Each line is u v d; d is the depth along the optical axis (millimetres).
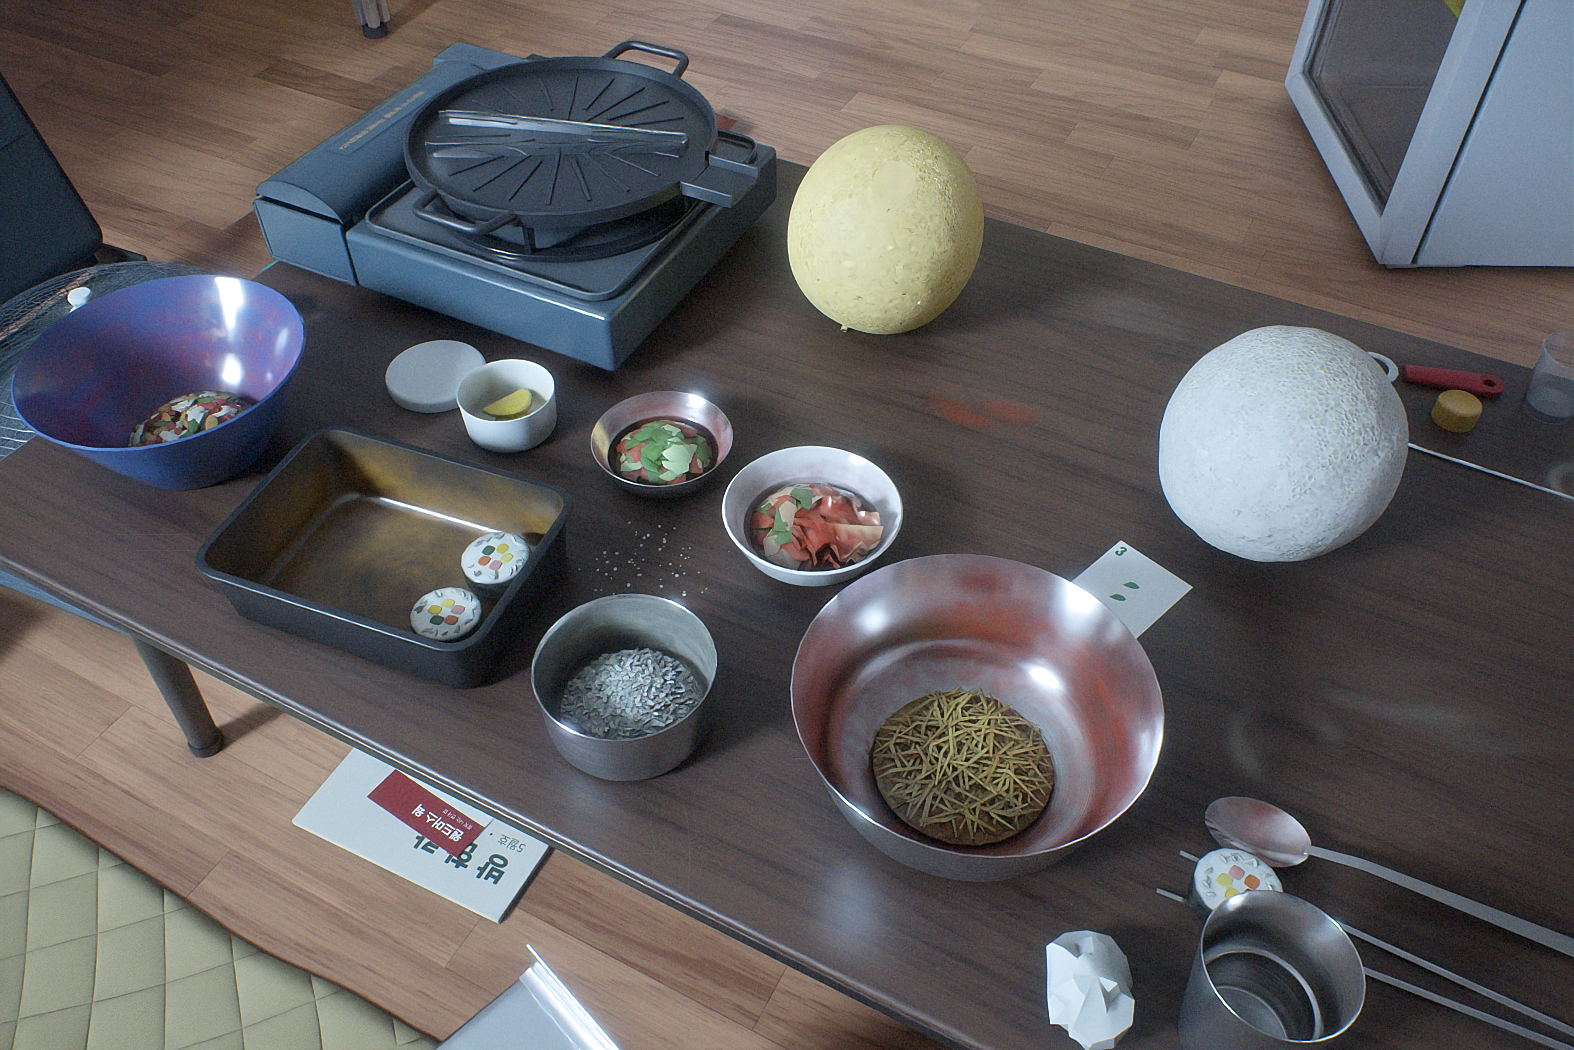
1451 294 1626
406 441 936
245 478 908
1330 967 598
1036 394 978
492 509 858
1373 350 1019
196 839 1076
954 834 704
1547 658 804
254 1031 961
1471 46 1432
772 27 2133
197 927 1019
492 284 967
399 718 767
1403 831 718
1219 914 600
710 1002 983
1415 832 718
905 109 1945
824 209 933
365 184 1027
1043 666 771
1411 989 653
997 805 707
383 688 782
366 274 1029
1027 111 1944
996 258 1103
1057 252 1110
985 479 913
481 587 818
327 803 1095
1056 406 969
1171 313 1050
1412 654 806
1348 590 843
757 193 1096
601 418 913
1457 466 926
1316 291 1628
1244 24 2154
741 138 1101
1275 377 772
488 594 822
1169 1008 647
